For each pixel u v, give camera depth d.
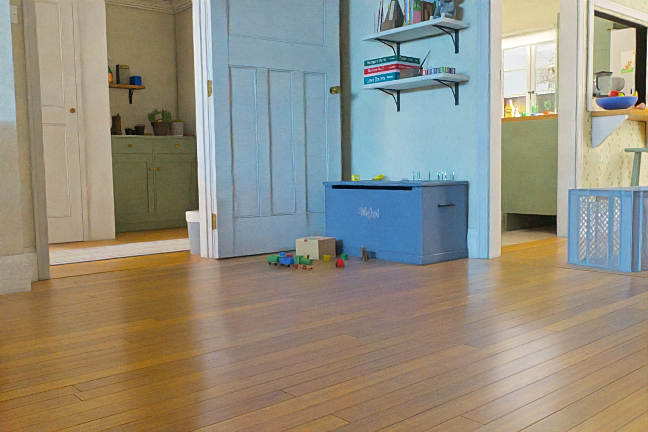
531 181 4.837
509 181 4.983
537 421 1.319
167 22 6.119
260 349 1.877
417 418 1.345
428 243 3.429
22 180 3.069
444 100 3.745
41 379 1.641
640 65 5.220
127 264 3.622
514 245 4.135
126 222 5.491
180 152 5.799
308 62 4.047
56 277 3.202
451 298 2.545
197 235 3.973
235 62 3.741
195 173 5.911
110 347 1.927
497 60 3.528
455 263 3.445
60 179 4.705
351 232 3.813
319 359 1.769
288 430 1.295
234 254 3.808
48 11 4.590
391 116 4.077
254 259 3.731
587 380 1.561
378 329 2.084
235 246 3.809
